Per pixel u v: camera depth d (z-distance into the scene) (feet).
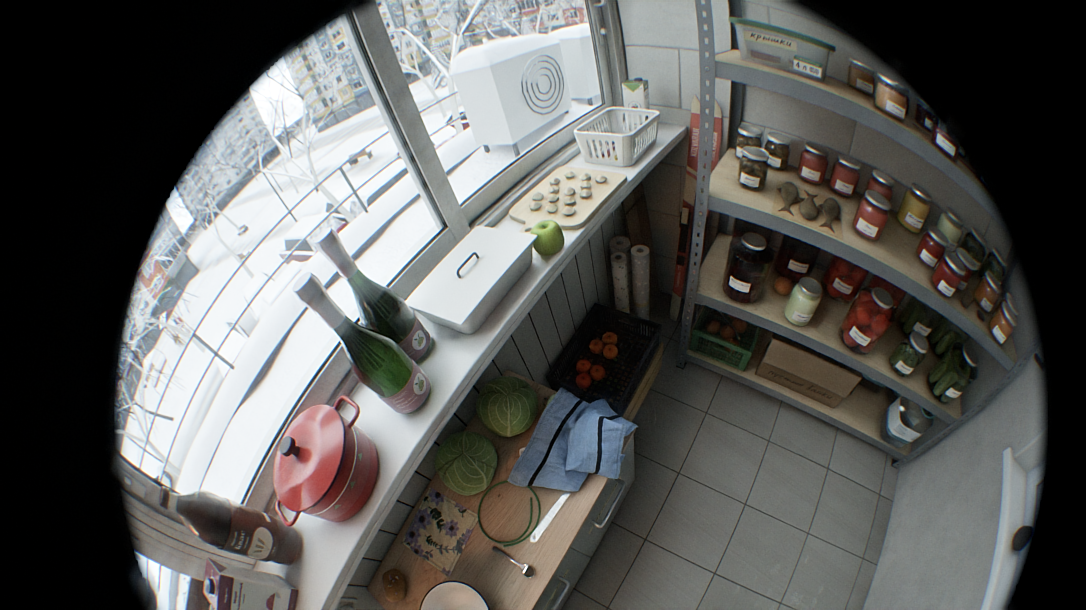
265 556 1.440
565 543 2.828
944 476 2.838
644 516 4.560
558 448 2.974
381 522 1.851
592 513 3.133
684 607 3.979
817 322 3.546
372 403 2.094
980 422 2.298
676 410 5.131
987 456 2.022
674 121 3.292
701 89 1.881
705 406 5.087
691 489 4.612
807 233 2.502
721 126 3.039
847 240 2.362
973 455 2.315
